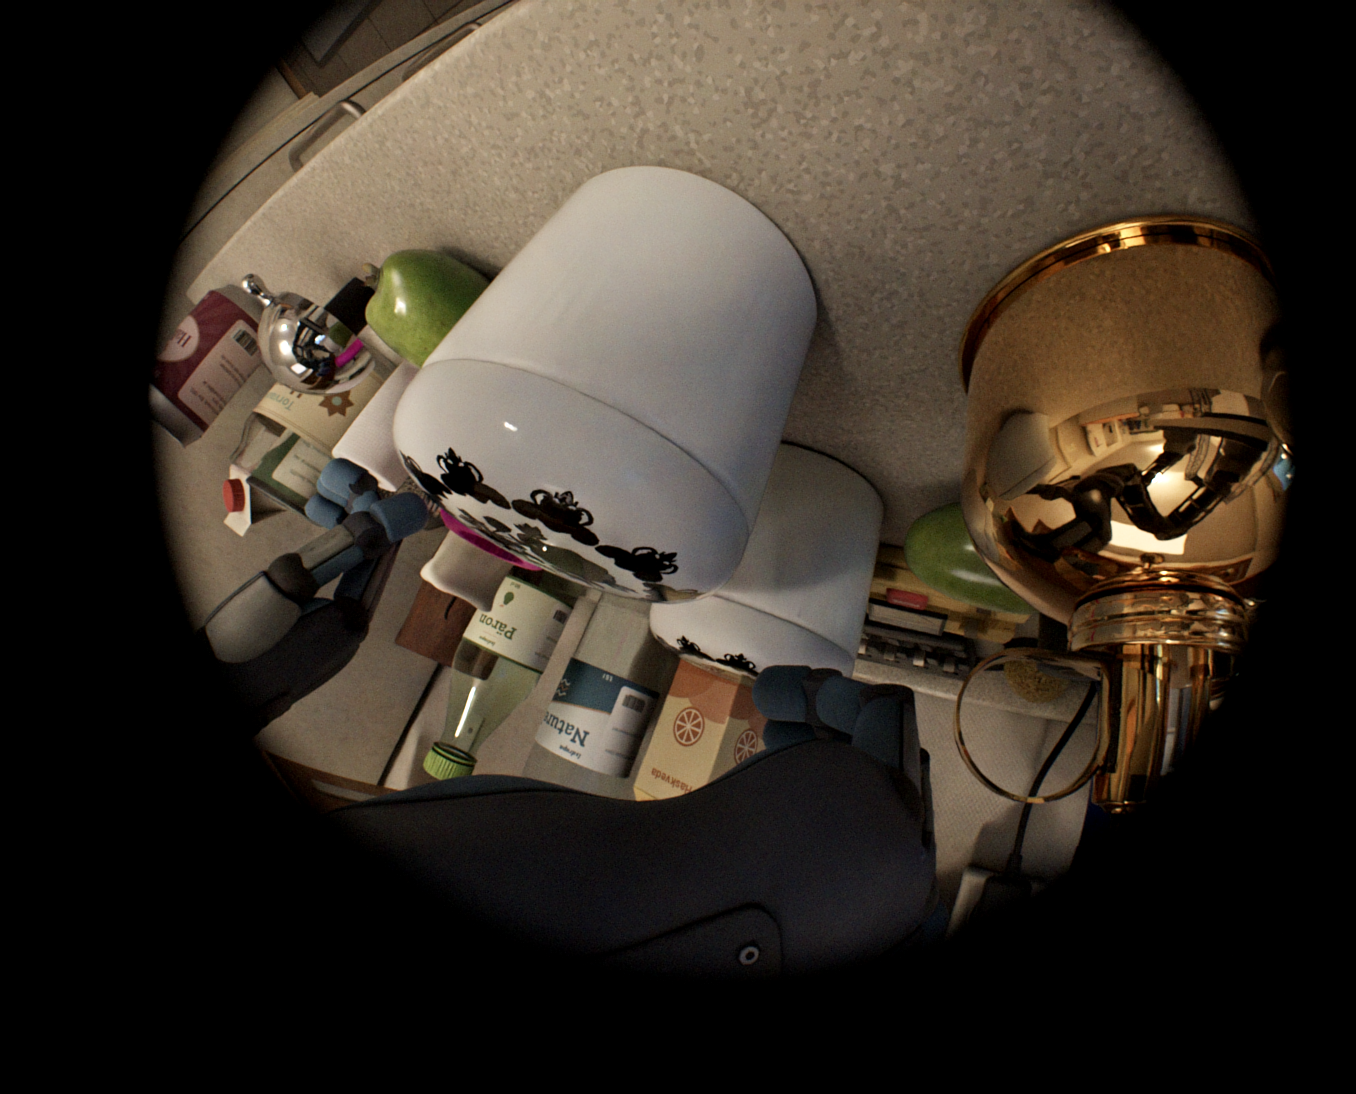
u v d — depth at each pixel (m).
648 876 0.051
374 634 0.579
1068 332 0.104
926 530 0.210
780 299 0.135
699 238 0.124
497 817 0.051
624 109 0.128
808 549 0.208
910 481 0.229
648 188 0.130
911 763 0.080
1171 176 0.094
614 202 0.128
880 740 0.087
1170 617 0.081
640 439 0.096
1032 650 0.098
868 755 0.075
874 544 0.235
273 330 0.209
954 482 0.218
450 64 0.131
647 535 0.099
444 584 0.253
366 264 0.182
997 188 0.113
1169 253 0.098
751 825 0.060
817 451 0.235
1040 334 0.111
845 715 0.115
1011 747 0.378
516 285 0.114
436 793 0.055
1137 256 0.102
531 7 0.112
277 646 0.144
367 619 0.186
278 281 0.286
